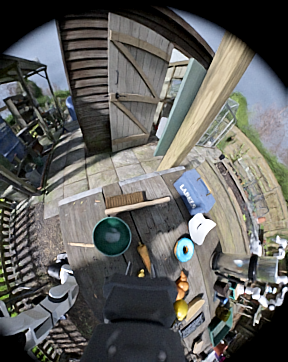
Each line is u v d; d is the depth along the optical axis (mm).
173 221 308
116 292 63
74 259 212
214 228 305
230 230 700
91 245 242
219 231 900
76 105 631
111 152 1540
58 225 901
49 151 1469
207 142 2958
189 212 330
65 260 617
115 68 308
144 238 273
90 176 1269
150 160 1556
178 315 95
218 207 905
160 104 1696
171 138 341
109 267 219
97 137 1252
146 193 346
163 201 309
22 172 863
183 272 209
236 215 610
